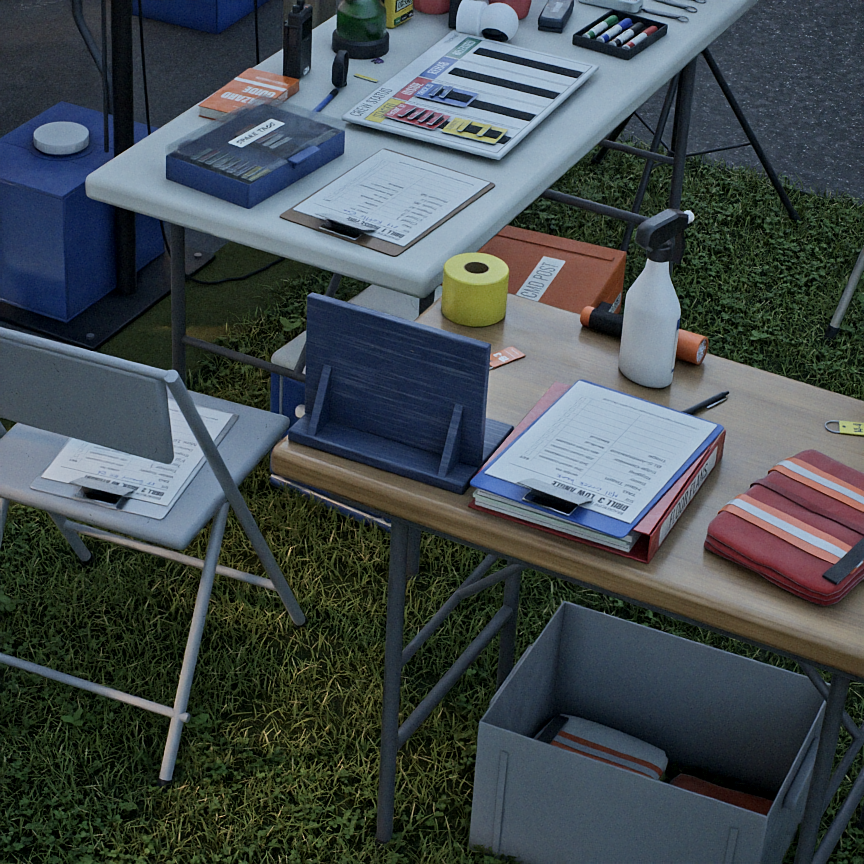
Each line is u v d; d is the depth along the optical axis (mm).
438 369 2974
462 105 3979
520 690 3481
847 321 4929
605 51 4270
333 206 3671
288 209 3659
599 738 3616
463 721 3730
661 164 5112
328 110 3996
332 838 3476
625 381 3265
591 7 4471
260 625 3920
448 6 4397
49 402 3252
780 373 4727
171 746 3526
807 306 4977
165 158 3804
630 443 3033
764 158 5207
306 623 3903
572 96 4099
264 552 3628
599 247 4809
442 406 3001
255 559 4083
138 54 5969
